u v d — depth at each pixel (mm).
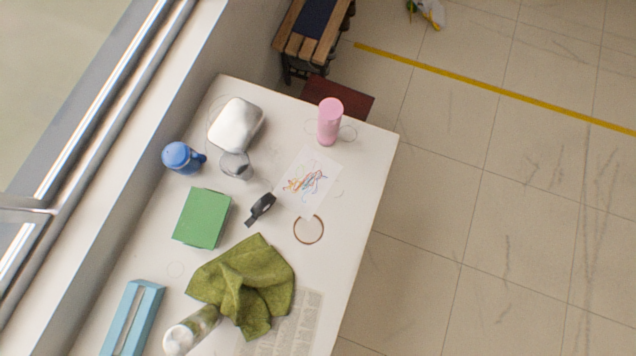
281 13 1311
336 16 1347
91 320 724
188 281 749
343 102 1218
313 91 1231
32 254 631
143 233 780
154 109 764
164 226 785
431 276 1455
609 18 1880
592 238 1510
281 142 852
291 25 1332
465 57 1794
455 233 1512
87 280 705
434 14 1790
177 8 805
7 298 609
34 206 627
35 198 624
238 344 712
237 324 673
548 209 1549
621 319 1409
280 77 1636
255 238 768
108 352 661
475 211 1543
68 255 666
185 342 537
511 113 1696
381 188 817
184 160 732
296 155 841
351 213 798
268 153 842
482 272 1462
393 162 1612
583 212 1546
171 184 816
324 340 715
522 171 1603
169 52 810
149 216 792
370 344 1373
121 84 735
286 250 771
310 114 876
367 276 1453
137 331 673
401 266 1467
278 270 749
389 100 1713
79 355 703
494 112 1697
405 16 1872
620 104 1716
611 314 1415
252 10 1034
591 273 1464
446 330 1392
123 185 710
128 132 746
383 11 1882
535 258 1482
